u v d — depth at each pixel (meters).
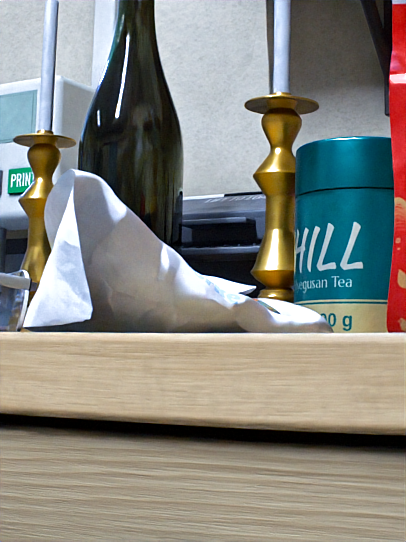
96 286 0.508
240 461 0.434
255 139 1.191
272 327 0.543
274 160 0.735
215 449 0.441
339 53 1.149
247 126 1.198
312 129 1.155
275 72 0.752
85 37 1.338
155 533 0.451
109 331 0.525
